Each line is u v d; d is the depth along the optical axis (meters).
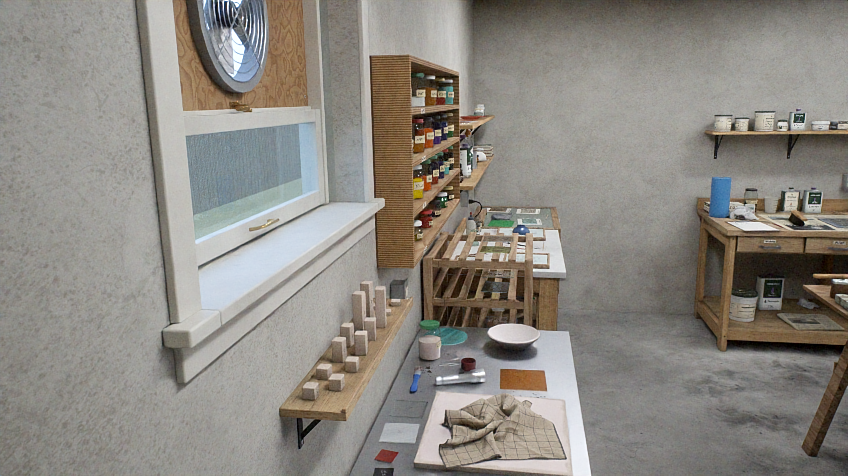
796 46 4.441
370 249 1.790
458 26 3.798
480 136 4.965
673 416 3.392
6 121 0.541
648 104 4.695
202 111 1.115
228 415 0.955
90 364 0.651
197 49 1.105
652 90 4.670
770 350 4.238
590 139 4.822
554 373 2.117
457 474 1.557
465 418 1.723
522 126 4.892
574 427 1.769
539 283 3.118
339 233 1.363
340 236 1.371
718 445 3.103
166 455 0.792
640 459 2.996
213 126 1.103
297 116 1.498
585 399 3.601
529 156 4.930
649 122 4.721
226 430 0.949
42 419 0.588
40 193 0.580
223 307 0.854
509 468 1.551
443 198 2.743
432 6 2.808
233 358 0.968
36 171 0.575
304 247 1.196
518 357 2.253
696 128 4.671
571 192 4.931
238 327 0.952
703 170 4.725
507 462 1.576
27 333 0.568
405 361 2.237
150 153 0.747
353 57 1.638
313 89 1.652
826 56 4.422
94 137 0.651
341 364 1.333
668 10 4.538
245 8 1.242
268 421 1.103
